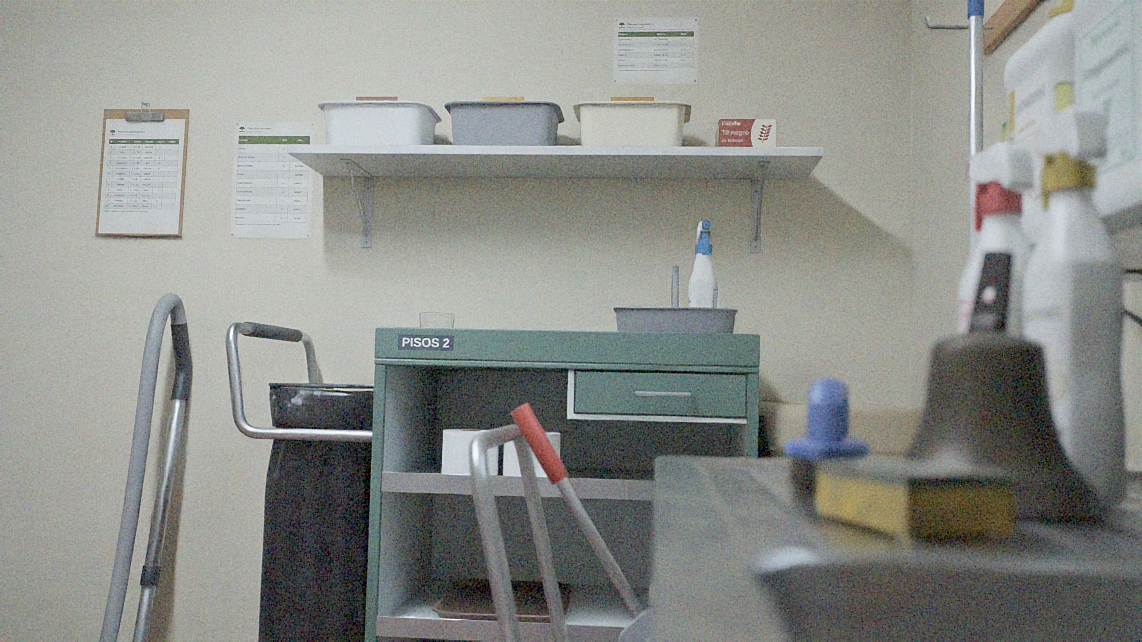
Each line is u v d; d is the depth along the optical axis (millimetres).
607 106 2368
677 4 2590
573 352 2006
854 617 449
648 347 1995
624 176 2547
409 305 2596
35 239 2690
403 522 2217
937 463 666
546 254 2576
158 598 2600
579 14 2609
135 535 2381
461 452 2062
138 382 2641
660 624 303
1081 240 756
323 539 2069
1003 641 443
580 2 2611
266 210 2641
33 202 2697
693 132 2565
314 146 2373
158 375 2638
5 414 2665
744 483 847
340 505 2058
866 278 2507
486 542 1156
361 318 2604
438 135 2619
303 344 2541
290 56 2665
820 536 527
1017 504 627
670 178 2558
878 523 567
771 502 708
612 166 2435
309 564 2075
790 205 2533
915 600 448
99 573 2616
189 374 2605
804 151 2279
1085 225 763
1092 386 742
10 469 2654
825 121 2540
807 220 2528
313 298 2618
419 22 2643
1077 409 741
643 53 2587
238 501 2599
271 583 2063
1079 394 742
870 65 2540
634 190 2568
